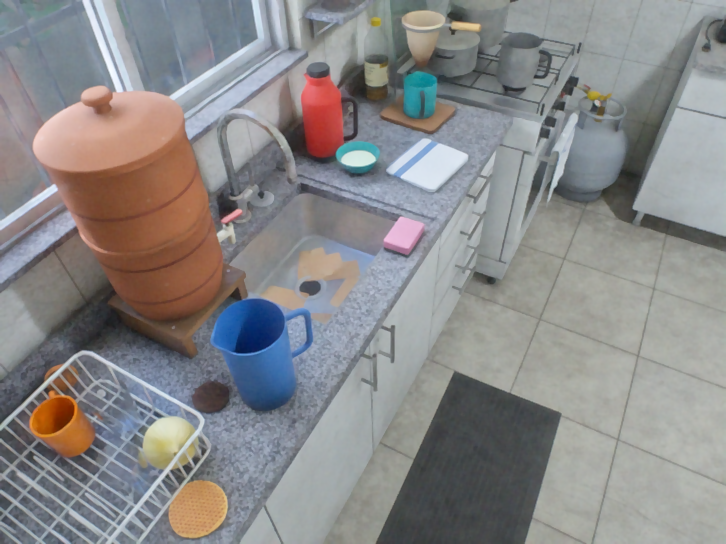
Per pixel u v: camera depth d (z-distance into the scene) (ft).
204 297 3.498
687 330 7.131
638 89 8.522
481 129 5.484
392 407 5.706
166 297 3.286
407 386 6.028
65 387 3.471
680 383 6.583
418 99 5.388
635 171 9.463
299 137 5.289
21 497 2.978
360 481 5.862
